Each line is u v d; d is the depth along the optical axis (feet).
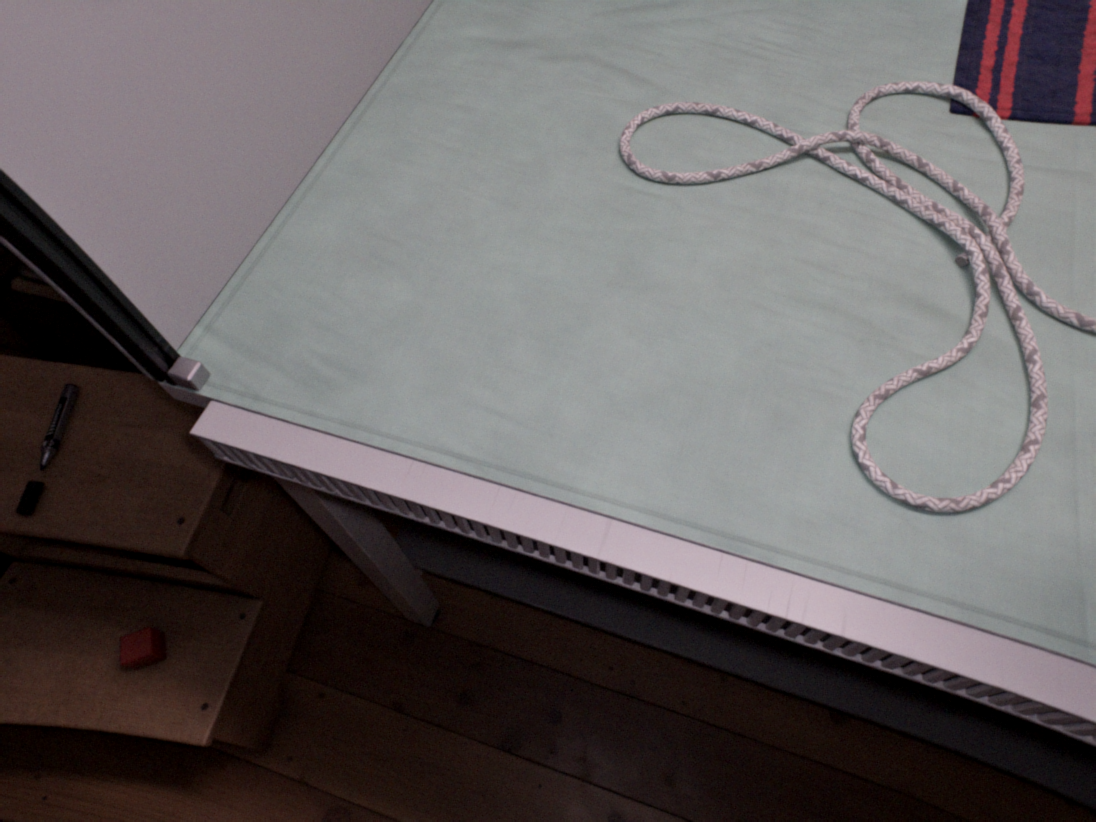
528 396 1.739
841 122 2.195
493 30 2.528
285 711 3.891
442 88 2.373
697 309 1.853
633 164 2.105
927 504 1.521
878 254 1.918
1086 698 1.360
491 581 3.422
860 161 2.104
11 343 5.291
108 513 2.889
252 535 3.342
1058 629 1.410
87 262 1.474
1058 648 1.393
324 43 2.110
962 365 1.727
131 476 2.971
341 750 3.779
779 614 1.454
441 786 3.670
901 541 1.511
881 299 1.841
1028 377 1.691
